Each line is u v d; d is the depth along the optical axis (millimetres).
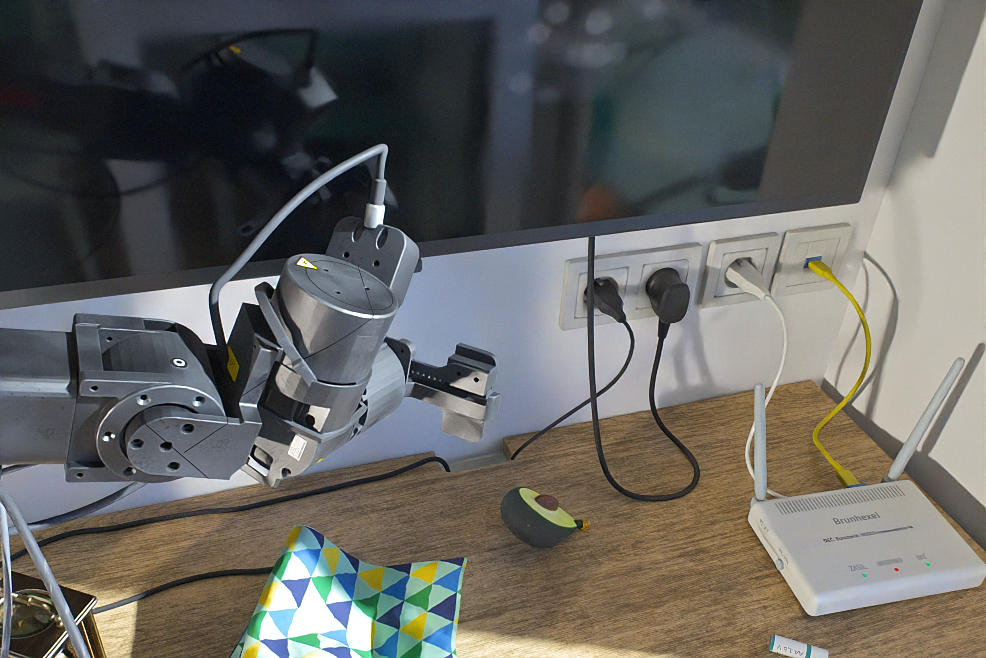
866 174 799
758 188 767
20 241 589
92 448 429
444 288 863
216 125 588
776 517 873
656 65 669
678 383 1045
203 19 550
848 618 817
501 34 616
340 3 570
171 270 635
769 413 1056
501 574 839
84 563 827
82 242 603
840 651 787
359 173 640
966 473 930
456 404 556
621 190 722
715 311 999
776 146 748
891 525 871
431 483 933
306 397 452
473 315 892
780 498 897
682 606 818
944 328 929
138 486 493
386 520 887
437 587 769
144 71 555
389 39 593
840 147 771
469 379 556
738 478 962
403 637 748
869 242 1015
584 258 893
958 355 917
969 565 834
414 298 858
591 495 930
